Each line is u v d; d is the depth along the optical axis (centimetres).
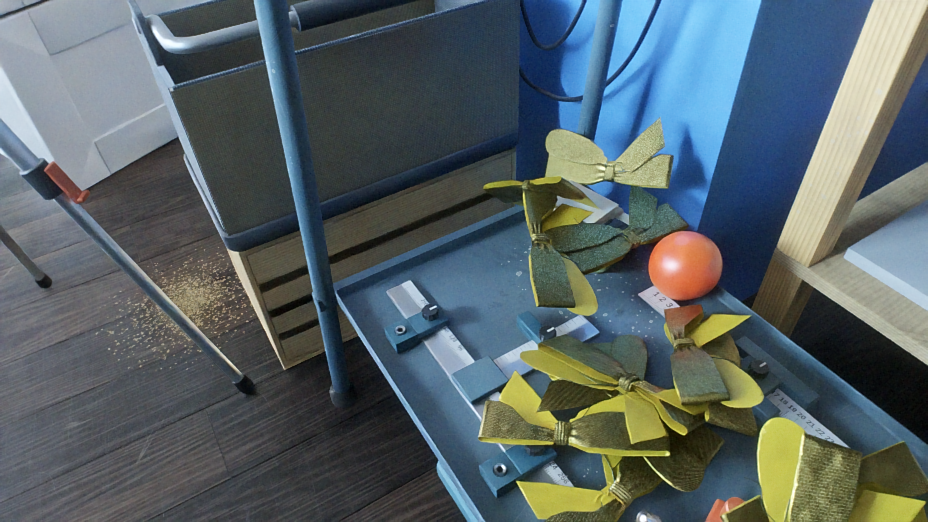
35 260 118.9
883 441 55.8
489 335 67.1
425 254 75.4
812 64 71.6
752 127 72.6
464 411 60.2
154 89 141.1
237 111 68.7
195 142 68.3
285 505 80.4
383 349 66.4
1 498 82.6
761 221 88.8
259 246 80.7
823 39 69.7
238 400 92.9
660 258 66.2
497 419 55.4
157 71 69.1
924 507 51.1
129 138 139.7
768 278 77.3
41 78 119.8
